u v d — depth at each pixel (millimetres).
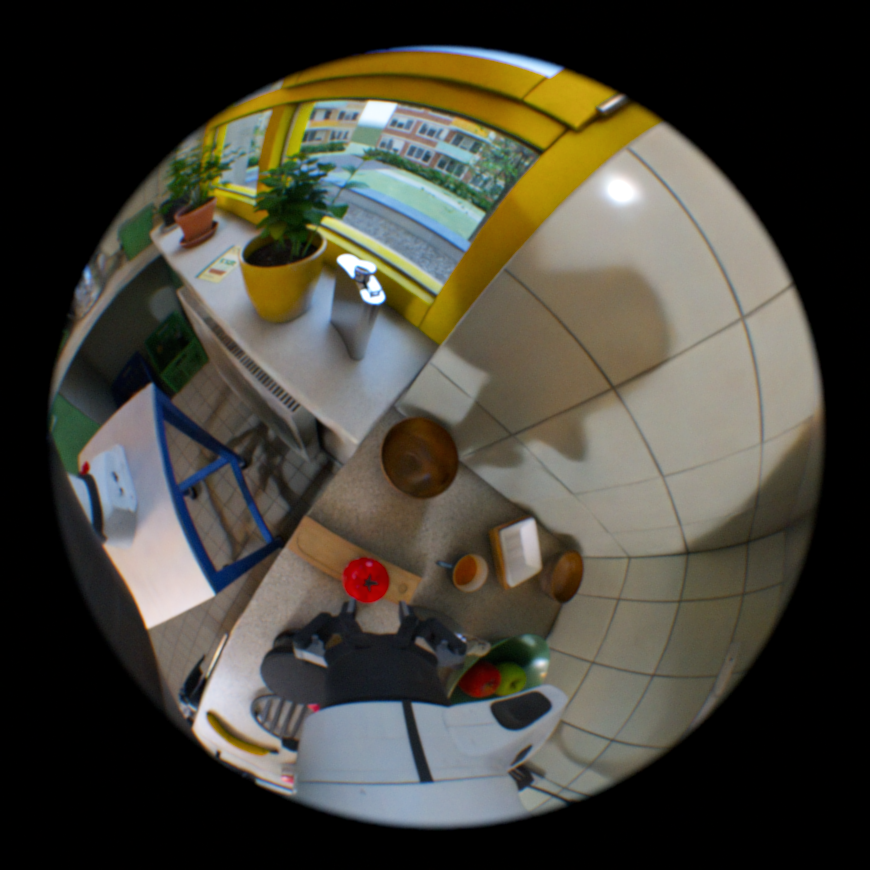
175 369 721
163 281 503
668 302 96
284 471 1055
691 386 122
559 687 268
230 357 443
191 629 496
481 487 449
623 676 186
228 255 252
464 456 425
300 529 284
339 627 160
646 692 115
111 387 389
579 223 97
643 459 210
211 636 554
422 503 392
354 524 337
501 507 455
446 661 129
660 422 167
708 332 84
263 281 190
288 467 1070
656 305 105
